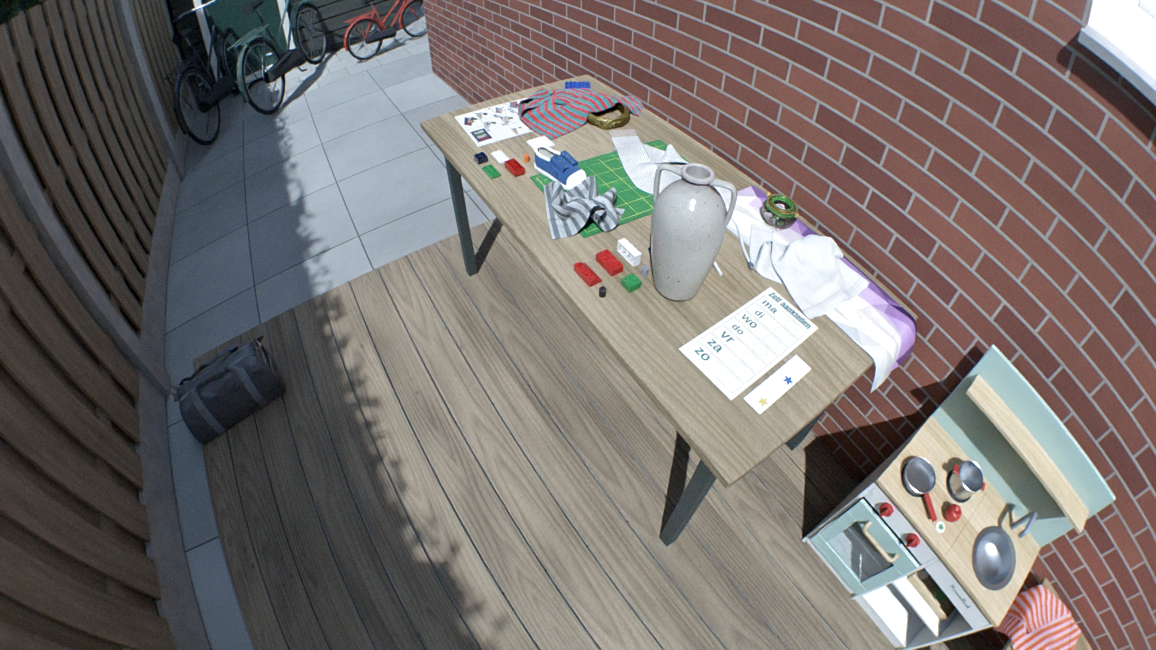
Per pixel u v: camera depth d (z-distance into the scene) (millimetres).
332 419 1683
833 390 931
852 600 1245
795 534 1415
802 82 1110
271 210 2536
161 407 1618
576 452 1641
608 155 1453
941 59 743
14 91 702
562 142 1506
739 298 1090
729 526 1449
